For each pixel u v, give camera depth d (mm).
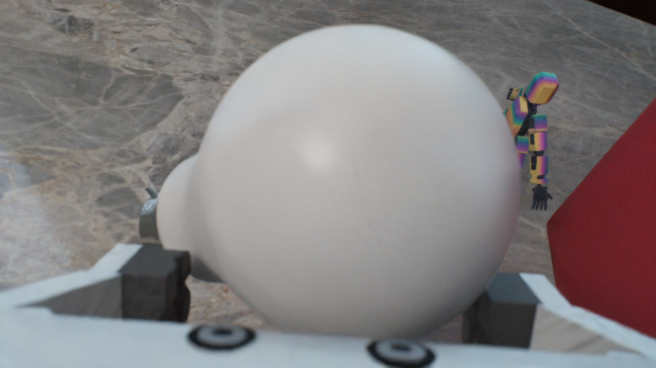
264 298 89
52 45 466
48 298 89
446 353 66
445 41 534
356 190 78
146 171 411
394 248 79
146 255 111
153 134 430
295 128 81
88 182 400
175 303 113
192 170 114
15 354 59
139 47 478
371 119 79
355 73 83
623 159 335
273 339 66
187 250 116
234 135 87
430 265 82
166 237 130
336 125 80
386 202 78
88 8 496
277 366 60
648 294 292
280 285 85
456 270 84
